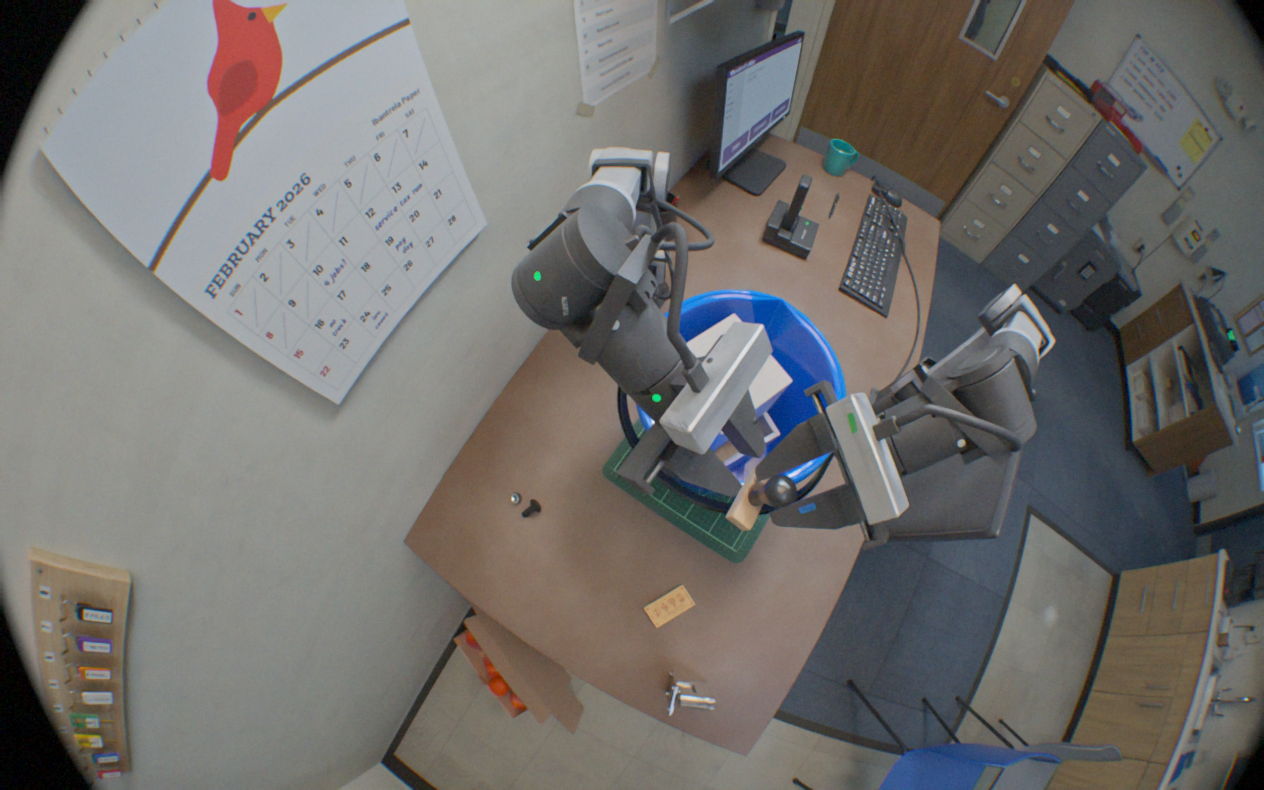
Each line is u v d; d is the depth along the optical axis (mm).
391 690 770
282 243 222
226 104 107
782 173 1023
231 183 148
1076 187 1117
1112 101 748
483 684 1014
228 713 211
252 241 191
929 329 1731
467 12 245
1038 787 486
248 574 281
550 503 668
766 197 974
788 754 1027
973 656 1134
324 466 385
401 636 740
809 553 648
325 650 463
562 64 408
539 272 229
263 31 95
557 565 628
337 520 437
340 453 408
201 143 105
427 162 327
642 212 537
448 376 570
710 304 523
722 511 607
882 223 945
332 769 515
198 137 100
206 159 116
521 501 666
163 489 157
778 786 969
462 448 696
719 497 680
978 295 1856
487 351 639
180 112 73
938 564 1305
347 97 202
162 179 86
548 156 509
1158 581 776
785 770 998
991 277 1930
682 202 949
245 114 127
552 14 332
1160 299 1307
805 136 2047
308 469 359
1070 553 1279
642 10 446
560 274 223
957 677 1104
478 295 545
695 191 969
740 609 610
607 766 1004
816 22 1392
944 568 1297
